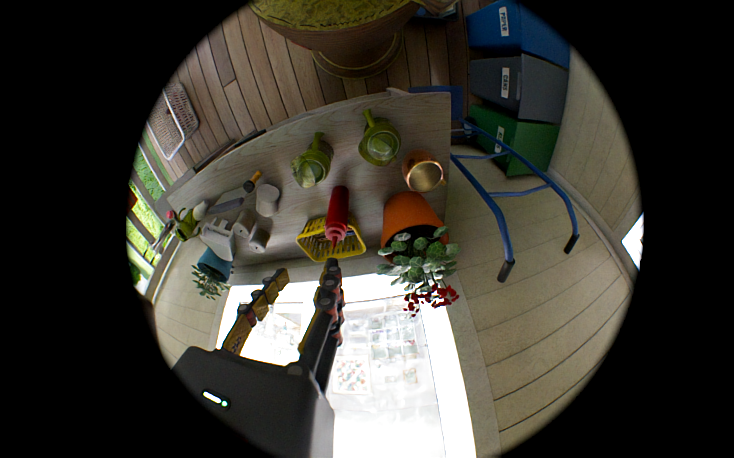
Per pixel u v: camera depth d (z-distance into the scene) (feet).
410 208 1.526
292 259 2.469
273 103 2.999
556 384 0.734
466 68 2.834
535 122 2.242
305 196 1.702
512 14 0.932
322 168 1.143
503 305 1.547
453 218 2.545
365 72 2.519
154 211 2.462
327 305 0.373
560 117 1.893
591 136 1.479
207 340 1.508
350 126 1.282
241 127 3.163
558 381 0.744
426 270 1.305
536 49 1.149
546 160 2.590
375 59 2.271
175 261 2.979
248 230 1.624
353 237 2.212
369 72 2.559
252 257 2.330
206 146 3.151
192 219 1.451
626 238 1.066
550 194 2.522
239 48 1.787
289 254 2.343
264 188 1.461
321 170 1.178
